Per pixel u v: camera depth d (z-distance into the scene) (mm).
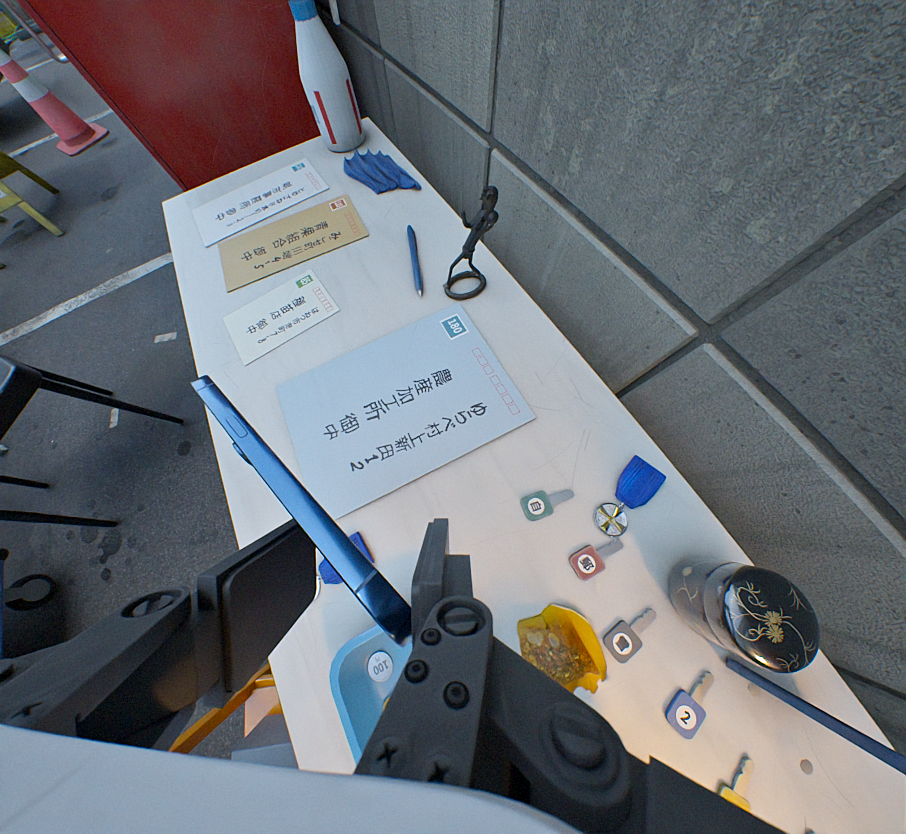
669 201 223
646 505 256
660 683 212
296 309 368
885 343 155
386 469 283
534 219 371
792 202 162
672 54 175
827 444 208
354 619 244
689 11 158
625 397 384
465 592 63
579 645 222
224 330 368
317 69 385
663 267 254
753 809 182
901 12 101
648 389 340
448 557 80
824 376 188
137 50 442
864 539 207
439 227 400
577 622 229
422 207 418
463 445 285
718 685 208
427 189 432
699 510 251
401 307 356
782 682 204
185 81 497
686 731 198
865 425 179
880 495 190
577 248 331
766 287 199
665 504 255
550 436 285
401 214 416
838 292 163
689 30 162
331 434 301
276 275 394
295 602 84
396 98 532
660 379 317
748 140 166
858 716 192
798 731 194
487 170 412
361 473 284
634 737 202
